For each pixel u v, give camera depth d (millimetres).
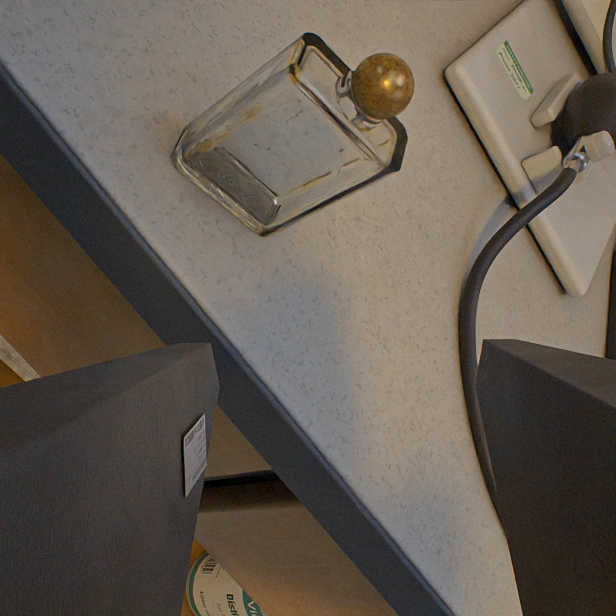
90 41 232
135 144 235
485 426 109
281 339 258
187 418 96
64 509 54
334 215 297
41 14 222
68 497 54
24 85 212
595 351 440
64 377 78
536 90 437
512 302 383
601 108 398
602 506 60
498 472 100
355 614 349
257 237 263
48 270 282
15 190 258
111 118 230
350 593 336
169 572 85
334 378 272
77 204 230
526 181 397
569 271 412
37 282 293
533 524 82
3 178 257
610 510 58
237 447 300
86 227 236
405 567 277
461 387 330
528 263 407
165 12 259
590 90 410
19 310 316
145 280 239
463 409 326
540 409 78
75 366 324
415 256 330
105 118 229
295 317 266
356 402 278
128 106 236
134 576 71
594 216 451
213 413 114
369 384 286
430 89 379
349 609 348
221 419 291
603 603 60
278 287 264
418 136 359
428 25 395
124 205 226
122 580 67
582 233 431
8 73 211
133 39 245
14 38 213
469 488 315
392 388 295
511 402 92
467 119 400
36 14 221
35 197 255
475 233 374
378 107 199
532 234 420
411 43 377
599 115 395
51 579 51
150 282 238
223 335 243
